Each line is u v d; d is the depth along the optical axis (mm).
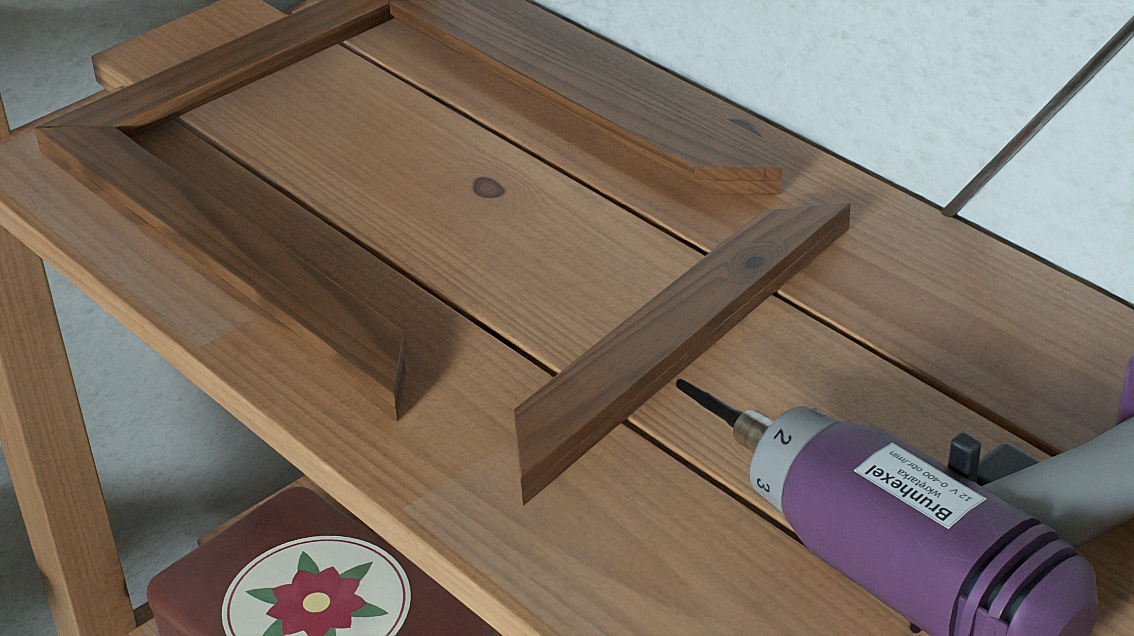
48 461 1121
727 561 735
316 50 1054
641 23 1035
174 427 1349
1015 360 824
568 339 847
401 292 879
